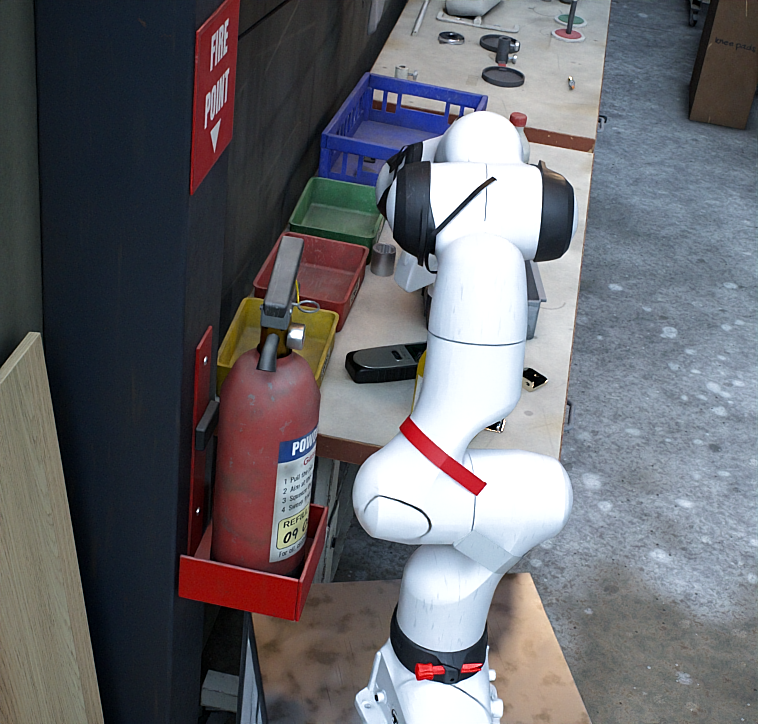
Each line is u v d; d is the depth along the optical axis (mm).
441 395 1471
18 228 1262
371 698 1703
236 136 2075
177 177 1258
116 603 1563
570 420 2183
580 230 2590
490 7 3579
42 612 1363
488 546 1519
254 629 1795
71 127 1251
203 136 1268
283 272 1405
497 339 1445
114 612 1571
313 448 1478
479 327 1439
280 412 1414
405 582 1598
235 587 1523
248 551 1511
